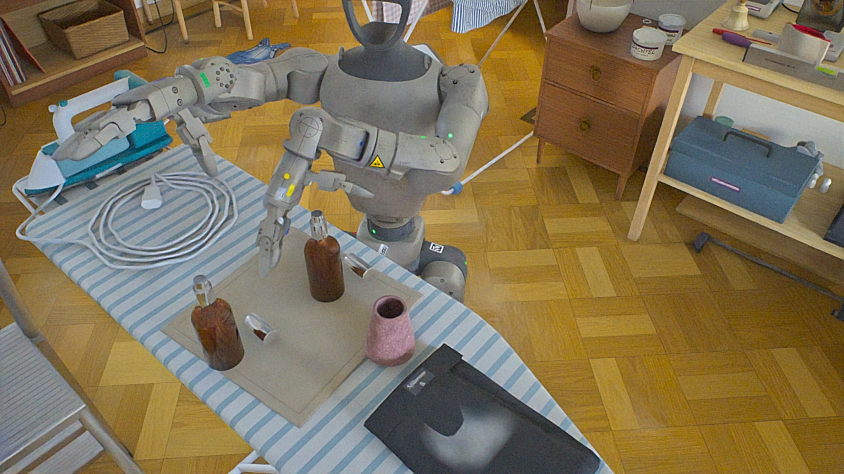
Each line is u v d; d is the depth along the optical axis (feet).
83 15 11.200
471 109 3.186
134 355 6.546
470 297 7.132
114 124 2.300
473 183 8.666
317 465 2.528
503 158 9.095
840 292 7.180
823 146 7.431
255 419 2.681
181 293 3.210
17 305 3.245
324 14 12.739
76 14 11.115
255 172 8.856
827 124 7.277
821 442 5.812
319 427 2.653
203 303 2.608
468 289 7.222
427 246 4.298
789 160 6.521
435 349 2.950
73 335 6.738
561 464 2.441
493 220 8.100
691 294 7.161
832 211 6.682
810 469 5.619
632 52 7.193
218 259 3.390
